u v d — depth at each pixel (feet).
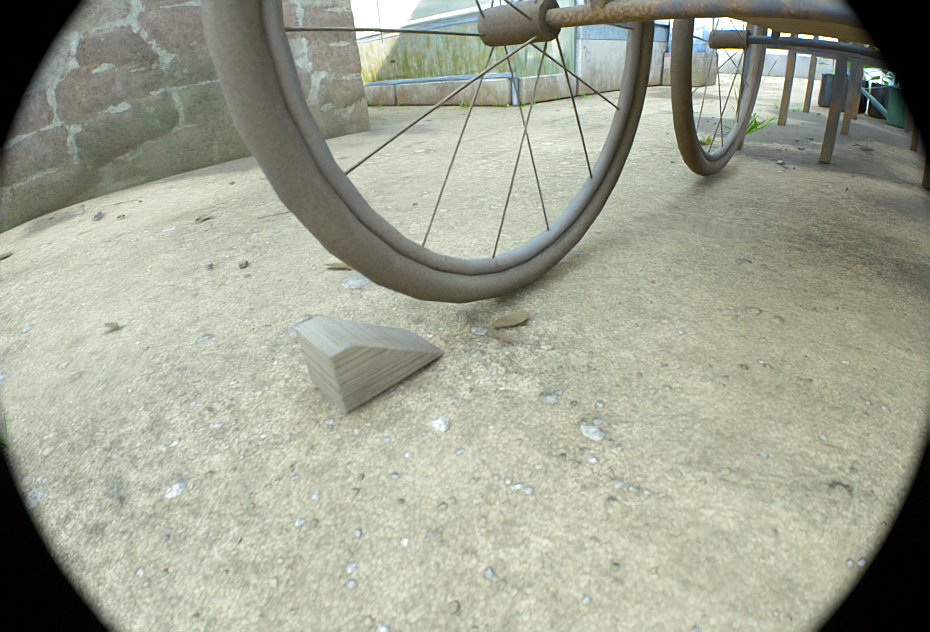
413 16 9.862
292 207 1.005
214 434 1.184
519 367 1.360
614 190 2.967
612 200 2.770
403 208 3.008
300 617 0.743
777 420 1.062
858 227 2.138
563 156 4.099
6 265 2.847
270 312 1.802
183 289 2.099
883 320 1.381
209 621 0.728
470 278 1.511
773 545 0.771
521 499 0.950
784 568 0.726
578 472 0.996
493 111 8.304
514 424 1.149
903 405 1.021
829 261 1.810
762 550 0.767
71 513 0.934
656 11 1.003
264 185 4.120
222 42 0.763
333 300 1.855
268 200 3.552
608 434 1.087
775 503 0.853
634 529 0.854
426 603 0.763
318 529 0.912
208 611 0.746
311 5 5.565
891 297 1.509
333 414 1.238
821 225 2.192
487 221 2.607
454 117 7.971
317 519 0.935
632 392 1.213
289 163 0.930
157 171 4.946
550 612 0.731
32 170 3.952
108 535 0.885
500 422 1.160
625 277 1.832
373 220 1.159
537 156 4.189
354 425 1.193
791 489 0.876
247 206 3.461
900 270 1.690
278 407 1.278
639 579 0.762
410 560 0.842
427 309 1.732
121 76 4.320
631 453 1.028
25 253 3.065
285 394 1.330
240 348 1.578
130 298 2.068
